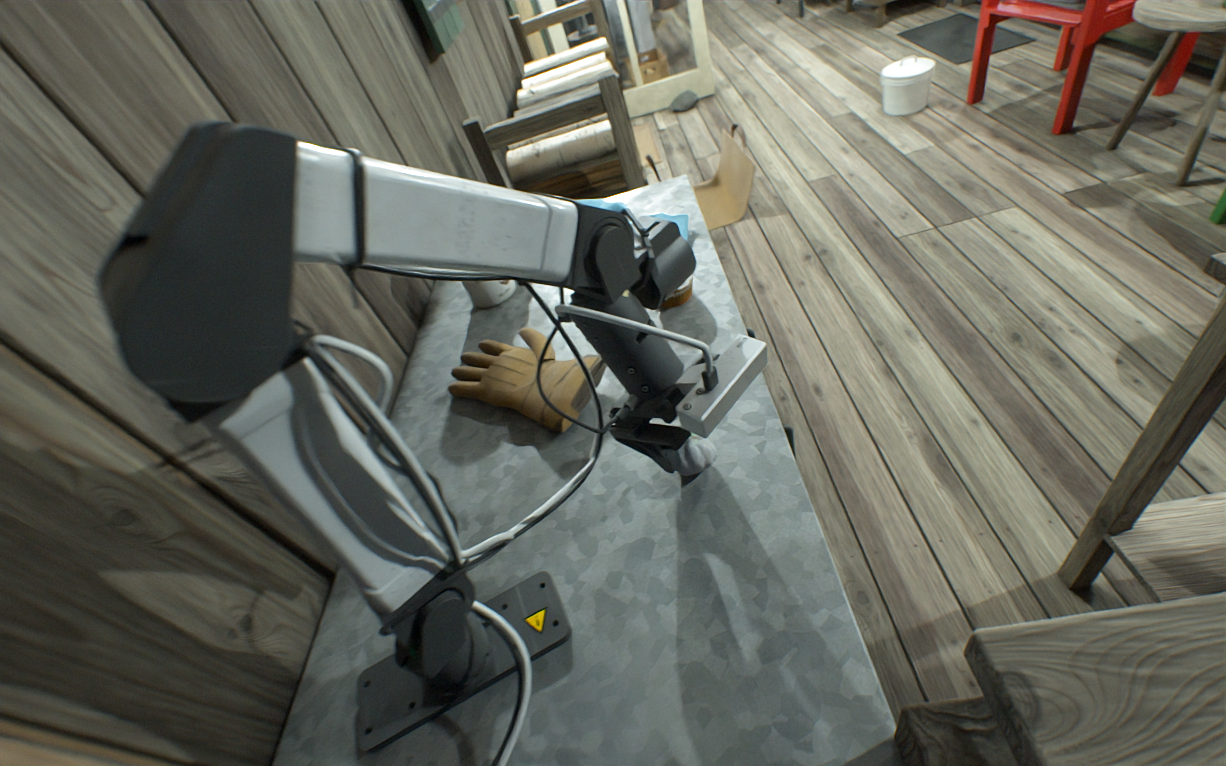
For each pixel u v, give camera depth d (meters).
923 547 1.259
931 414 1.497
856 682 0.395
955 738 0.305
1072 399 1.409
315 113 0.792
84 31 0.475
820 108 3.065
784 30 4.238
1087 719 0.267
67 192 0.429
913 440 1.457
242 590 0.495
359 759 0.457
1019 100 2.515
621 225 0.403
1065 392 1.429
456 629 0.412
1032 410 1.420
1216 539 0.909
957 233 1.991
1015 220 1.950
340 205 0.268
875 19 3.824
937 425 1.468
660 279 0.466
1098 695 0.272
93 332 0.422
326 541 0.332
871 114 2.838
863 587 1.235
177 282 0.220
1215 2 1.595
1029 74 2.658
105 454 0.412
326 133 0.807
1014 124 2.386
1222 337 0.666
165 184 0.254
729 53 4.229
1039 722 0.271
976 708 0.311
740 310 2.037
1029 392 1.458
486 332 0.863
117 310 0.216
